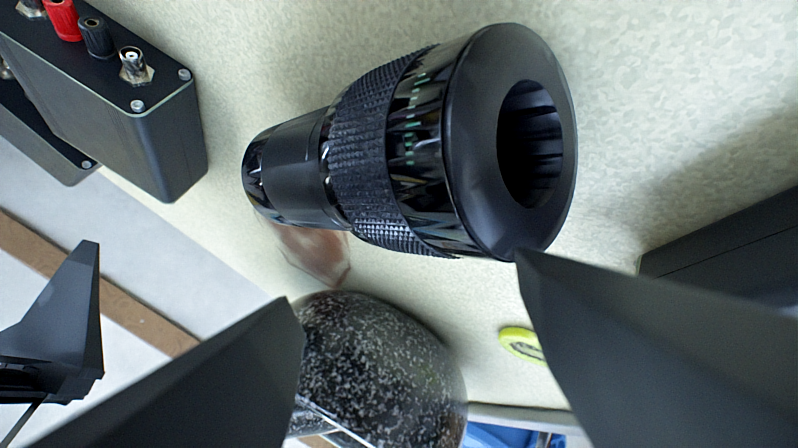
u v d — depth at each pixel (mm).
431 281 262
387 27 140
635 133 127
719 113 112
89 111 209
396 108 92
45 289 236
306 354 258
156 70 205
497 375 329
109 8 207
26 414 213
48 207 1394
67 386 226
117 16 208
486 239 89
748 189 124
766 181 119
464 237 90
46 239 1343
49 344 228
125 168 249
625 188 144
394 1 132
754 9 93
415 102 87
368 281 310
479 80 83
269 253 367
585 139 137
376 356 257
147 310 1411
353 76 164
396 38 142
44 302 234
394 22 138
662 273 139
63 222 1401
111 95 191
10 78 274
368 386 246
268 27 166
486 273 225
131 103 189
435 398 263
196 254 1576
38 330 230
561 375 53
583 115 131
